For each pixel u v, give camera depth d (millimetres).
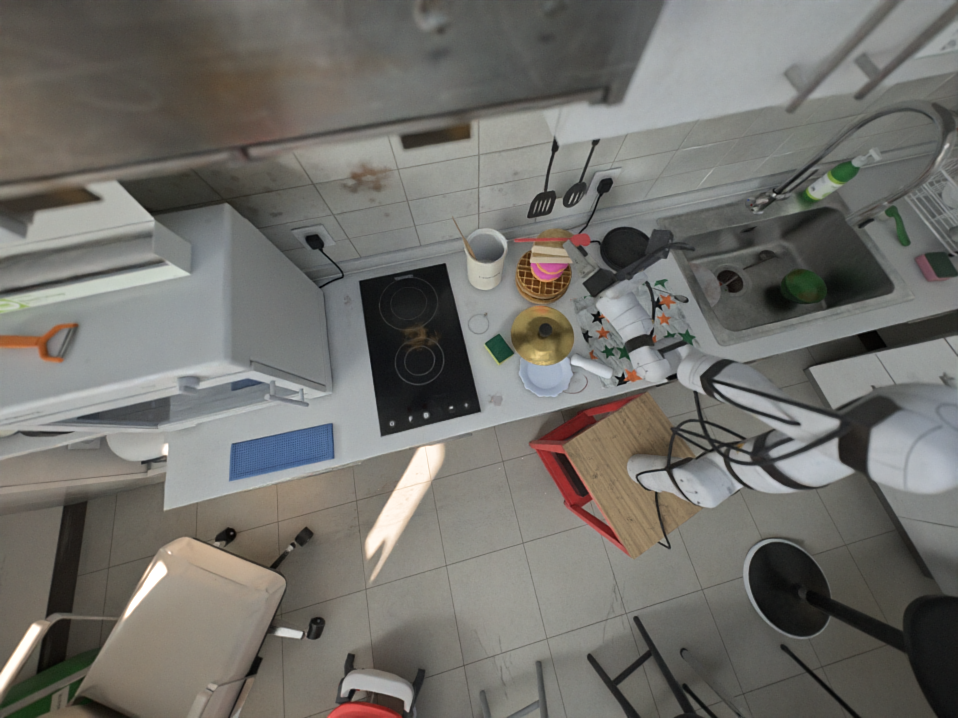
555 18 184
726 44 312
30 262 507
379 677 1206
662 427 1008
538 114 679
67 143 185
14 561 1306
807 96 345
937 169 713
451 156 724
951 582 1372
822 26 319
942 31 359
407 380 907
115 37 150
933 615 963
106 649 1024
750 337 963
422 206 848
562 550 1528
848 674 1396
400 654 1397
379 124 225
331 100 196
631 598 1471
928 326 1615
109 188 474
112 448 1031
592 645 1415
